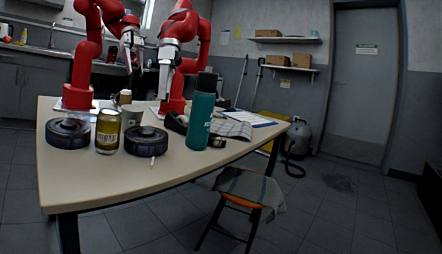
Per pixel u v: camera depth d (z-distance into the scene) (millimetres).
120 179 327
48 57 1669
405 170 952
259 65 2816
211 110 548
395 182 941
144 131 500
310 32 2264
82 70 706
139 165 399
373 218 643
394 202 707
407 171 931
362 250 450
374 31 1691
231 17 3479
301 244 626
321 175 1389
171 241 717
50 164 306
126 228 763
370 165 1390
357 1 1752
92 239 626
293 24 2489
